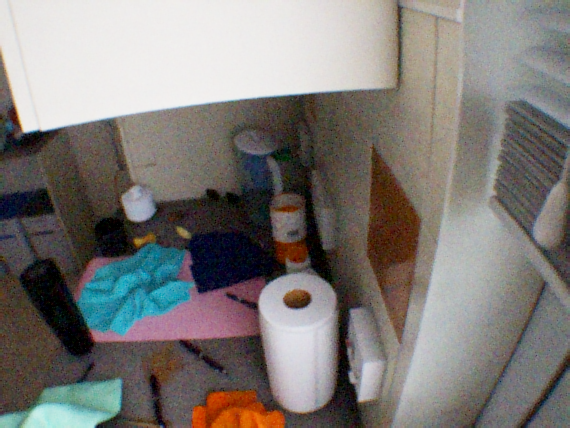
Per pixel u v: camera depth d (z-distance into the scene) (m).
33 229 2.203
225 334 0.797
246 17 0.271
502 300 0.306
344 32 0.281
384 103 0.356
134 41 0.273
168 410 0.648
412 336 0.334
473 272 0.284
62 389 0.665
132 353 0.762
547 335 0.292
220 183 1.268
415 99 0.277
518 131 0.186
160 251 1.042
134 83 0.291
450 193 0.244
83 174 2.472
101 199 2.582
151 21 0.266
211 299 0.886
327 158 0.770
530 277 0.294
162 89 0.296
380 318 0.452
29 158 2.370
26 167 2.402
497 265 0.282
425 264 0.294
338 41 0.285
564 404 0.267
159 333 0.806
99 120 2.288
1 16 0.247
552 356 0.282
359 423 0.605
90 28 0.263
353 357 0.493
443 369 0.352
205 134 1.177
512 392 0.347
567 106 0.153
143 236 1.114
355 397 0.650
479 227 0.261
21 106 0.290
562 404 0.269
